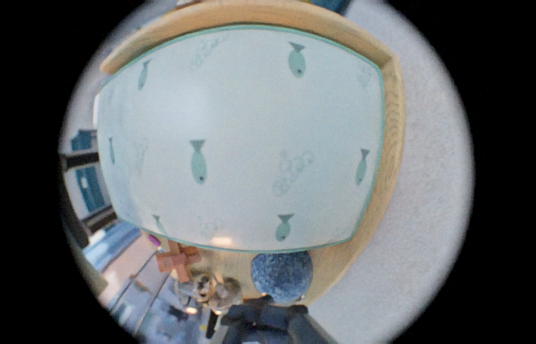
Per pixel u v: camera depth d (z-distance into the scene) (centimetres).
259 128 6.4
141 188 7.0
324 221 8.8
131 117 5.2
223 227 8.3
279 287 10.0
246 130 6.4
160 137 6.1
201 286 16.5
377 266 7.7
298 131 6.7
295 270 11.4
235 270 16.9
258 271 12.4
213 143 6.5
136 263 42.9
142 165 6.4
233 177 7.2
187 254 12.0
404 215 6.4
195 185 7.3
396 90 5.0
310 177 7.6
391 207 8.3
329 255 15.6
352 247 11.1
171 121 5.9
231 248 9.8
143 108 5.1
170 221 8.1
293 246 9.9
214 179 7.2
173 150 6.5
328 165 7.3
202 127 6.2
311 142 7.0
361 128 6.6
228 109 6.0
